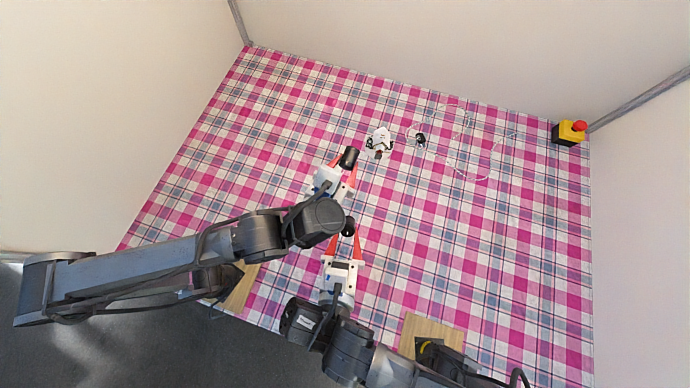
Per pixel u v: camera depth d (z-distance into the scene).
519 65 0.753
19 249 0.521
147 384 1.294
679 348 0.494
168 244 0.324
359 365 0.306
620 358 0.583
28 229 0.525
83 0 0.497
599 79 0.715
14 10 0.416
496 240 0.745
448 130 0.880
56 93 0.501
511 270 0.715
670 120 0.636
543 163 0.833
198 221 0.770
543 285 0.700
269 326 0.668
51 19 0.462
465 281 0.705
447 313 0.677
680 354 0.490
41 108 0.486
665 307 0.534
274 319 0.674
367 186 0.808
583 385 0.619
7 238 0.497
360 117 0.901
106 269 0.305
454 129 0.881
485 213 0.774
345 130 0.882
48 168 0.526
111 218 0.697
